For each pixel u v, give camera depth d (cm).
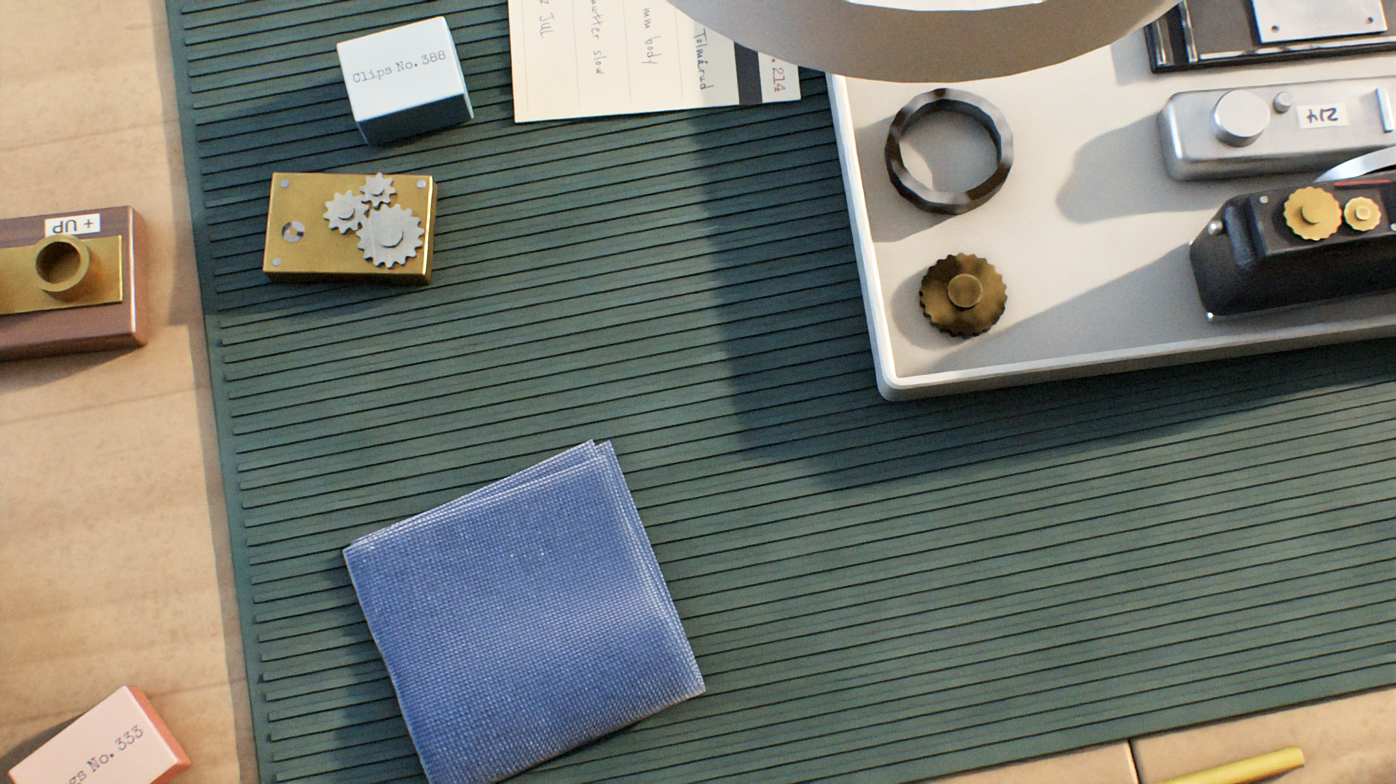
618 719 54.5
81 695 56.6
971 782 55.4
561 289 60.1
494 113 61.9
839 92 59.6
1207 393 58.6
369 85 59.7
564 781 55.2
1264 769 54.8
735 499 57.9
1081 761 55.6
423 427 58.7
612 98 61.8
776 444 58.4
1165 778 55.4
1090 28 32.8
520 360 59.3
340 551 57.6
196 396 59.5
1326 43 61.2
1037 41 32.6
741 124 61.7
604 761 55.5
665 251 60.4
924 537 57.4
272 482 58.2
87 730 54.7
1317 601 56.6
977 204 59.8
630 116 61.9
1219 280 56.2
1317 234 53.2
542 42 62.5
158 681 56.7
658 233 60.6
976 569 57.1
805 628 56.5
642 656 54.3
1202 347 56.8
